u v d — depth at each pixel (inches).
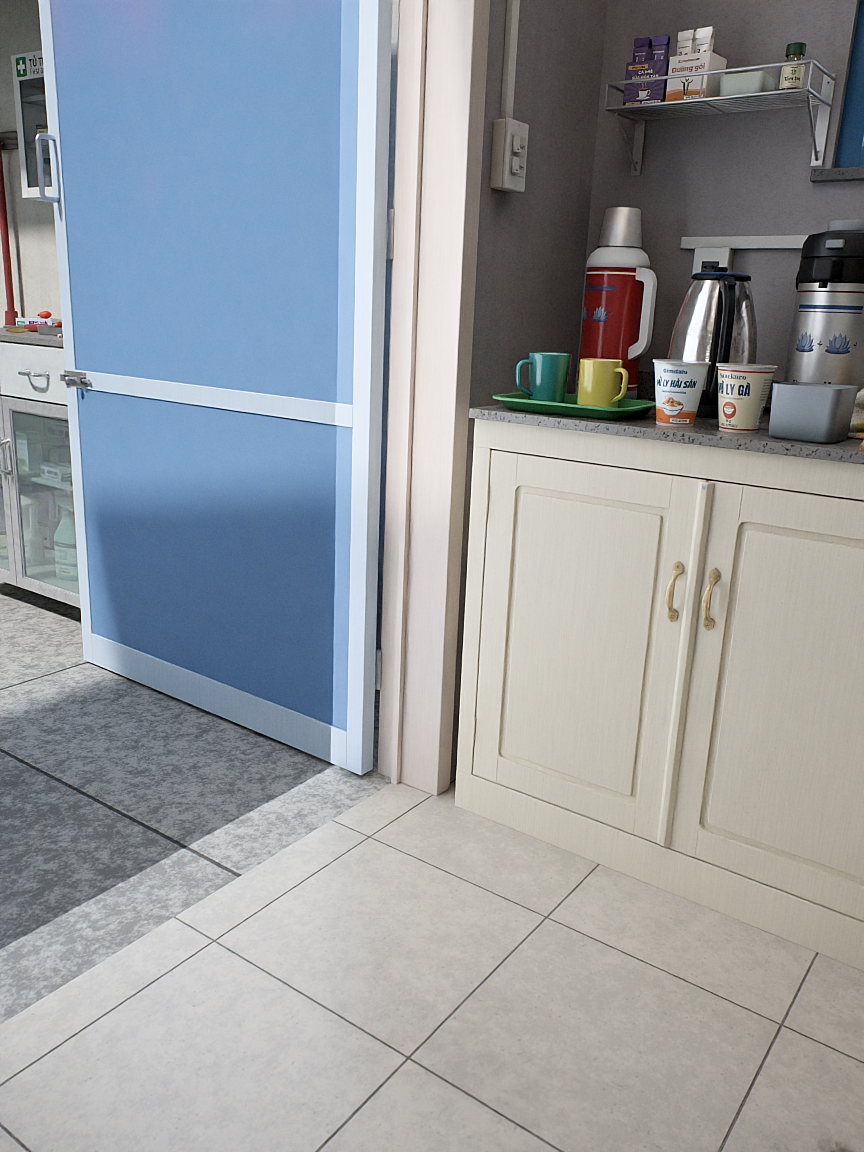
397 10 91.04
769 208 74.93
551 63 74.06
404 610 77.32
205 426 85.30
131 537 95.32
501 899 66.20
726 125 75.63
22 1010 54.44
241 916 63.25
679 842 66.64
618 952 61.31
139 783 79.80
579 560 66.96
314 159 71.86
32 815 74.37
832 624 57.60
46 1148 45.91
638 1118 48.90
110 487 95.82
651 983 58.64
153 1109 48.23
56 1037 52.58
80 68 85.99
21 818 73.90
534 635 70.45
